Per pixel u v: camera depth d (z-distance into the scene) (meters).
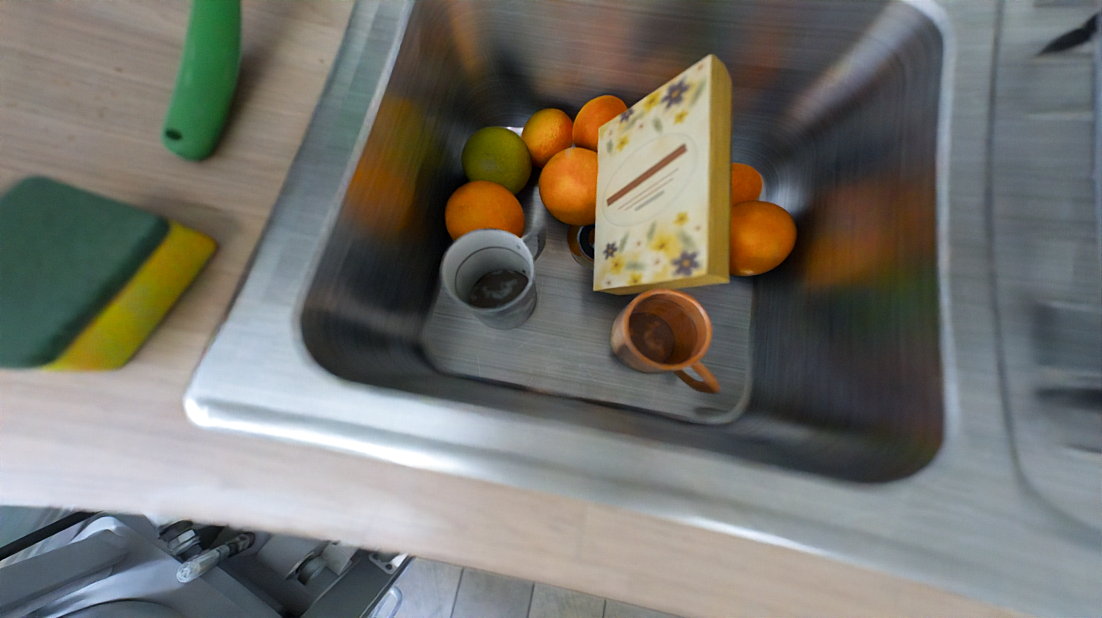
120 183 0.229
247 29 0.258
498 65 0.356
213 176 0.231
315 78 0.250
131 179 0.230
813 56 0.303
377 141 0.251
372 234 0.263
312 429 0.190
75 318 0.178
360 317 0.267
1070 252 0.222
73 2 0.259
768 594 0.176
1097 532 0.187
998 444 0.191
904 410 0.216
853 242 0.276
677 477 0.186
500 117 0.413
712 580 0.177
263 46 0.255
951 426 0.195
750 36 0.295
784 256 0.324
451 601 0.958
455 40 0.320
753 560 0.179
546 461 0.188
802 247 0.329
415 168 0.302
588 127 0.348
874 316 0.245
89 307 0.180
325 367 0.208
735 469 0.187
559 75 0.355
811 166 0.344
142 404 0.198
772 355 0.335
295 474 0.189
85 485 0.189
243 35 0.257
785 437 0.276
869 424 0.231
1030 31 0.258
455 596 0.962
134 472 0.190
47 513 0.819
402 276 0.313
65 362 0.182
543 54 0.338
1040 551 0.181
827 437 0.250
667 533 0.182
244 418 0.192
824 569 0.179
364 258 0.259
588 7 0.295
